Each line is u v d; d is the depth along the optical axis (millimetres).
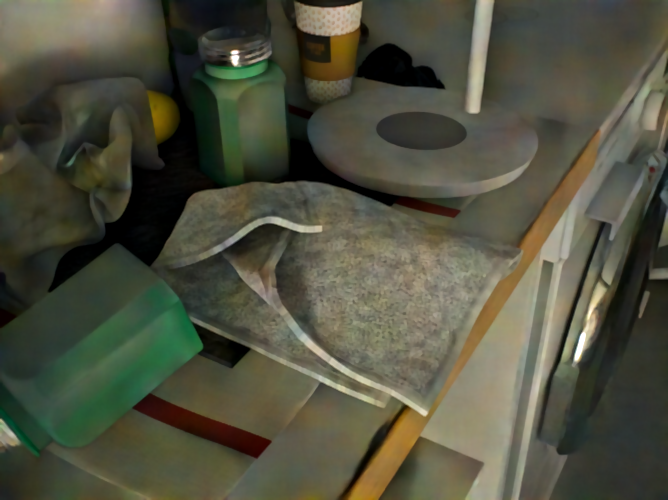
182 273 508
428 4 1126
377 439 405
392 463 421
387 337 453
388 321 459
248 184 544
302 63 716
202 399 428
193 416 418
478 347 865
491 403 899
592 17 1071
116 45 666
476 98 670
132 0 664
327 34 683
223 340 461
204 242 501
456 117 670
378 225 513
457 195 580
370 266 478
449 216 572
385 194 593
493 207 585
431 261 487
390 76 892
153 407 424
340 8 669
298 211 515
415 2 1134
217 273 507
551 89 879
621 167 904
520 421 966
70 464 394
